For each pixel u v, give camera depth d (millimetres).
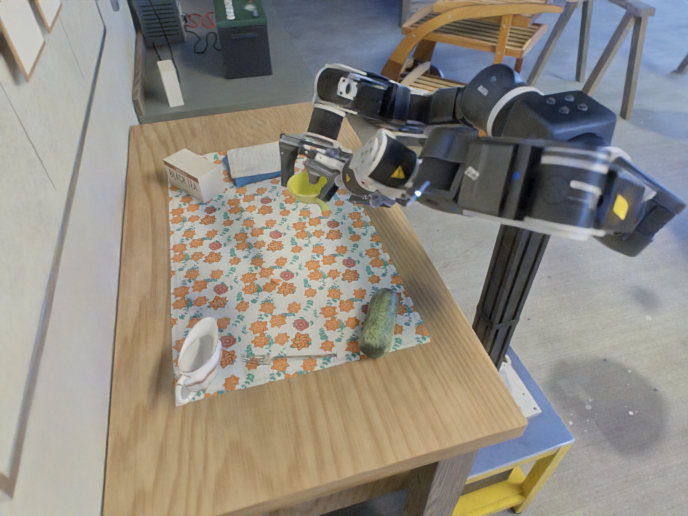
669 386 1755
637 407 1695
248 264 989
